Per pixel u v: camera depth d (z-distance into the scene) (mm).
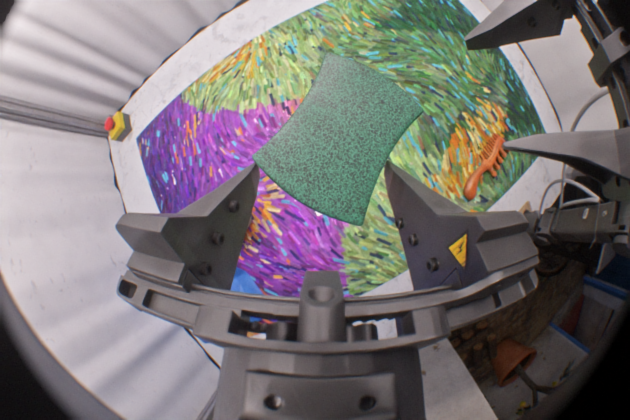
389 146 110
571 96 250
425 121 404
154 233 51
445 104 399
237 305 58
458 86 395
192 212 78
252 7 461
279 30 447
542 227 255
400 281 402
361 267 412
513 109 372
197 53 476
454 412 303
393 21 415
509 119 374
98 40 255
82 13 159
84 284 244
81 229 312
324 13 436
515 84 370
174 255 58
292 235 431
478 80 387
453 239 62
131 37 339
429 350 751
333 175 109
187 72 477
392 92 112
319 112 111
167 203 471
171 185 470
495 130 381
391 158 411
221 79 461
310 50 437
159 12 334
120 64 382
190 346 428
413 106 112
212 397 321
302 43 439
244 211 108
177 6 361
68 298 178
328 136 110
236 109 453
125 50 351
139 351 268
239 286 433
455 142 395
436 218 72
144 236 53
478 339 883
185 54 481
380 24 419
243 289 428
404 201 99
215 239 79
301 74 437
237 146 449
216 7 441
